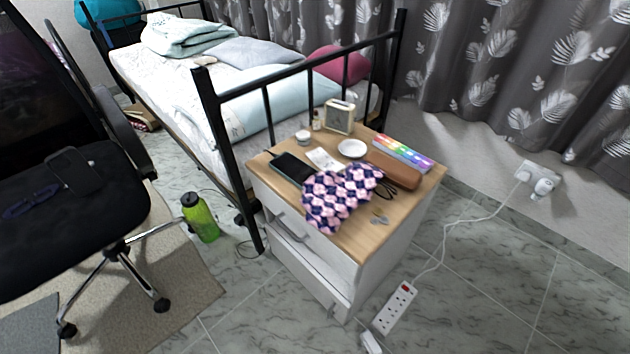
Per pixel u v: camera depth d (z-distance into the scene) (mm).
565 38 712
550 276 1028
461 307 958
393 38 1078
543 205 1081
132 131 670
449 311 949
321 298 891
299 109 1012
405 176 624
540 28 774
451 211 1297
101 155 845
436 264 1091
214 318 948
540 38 781
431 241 1174
